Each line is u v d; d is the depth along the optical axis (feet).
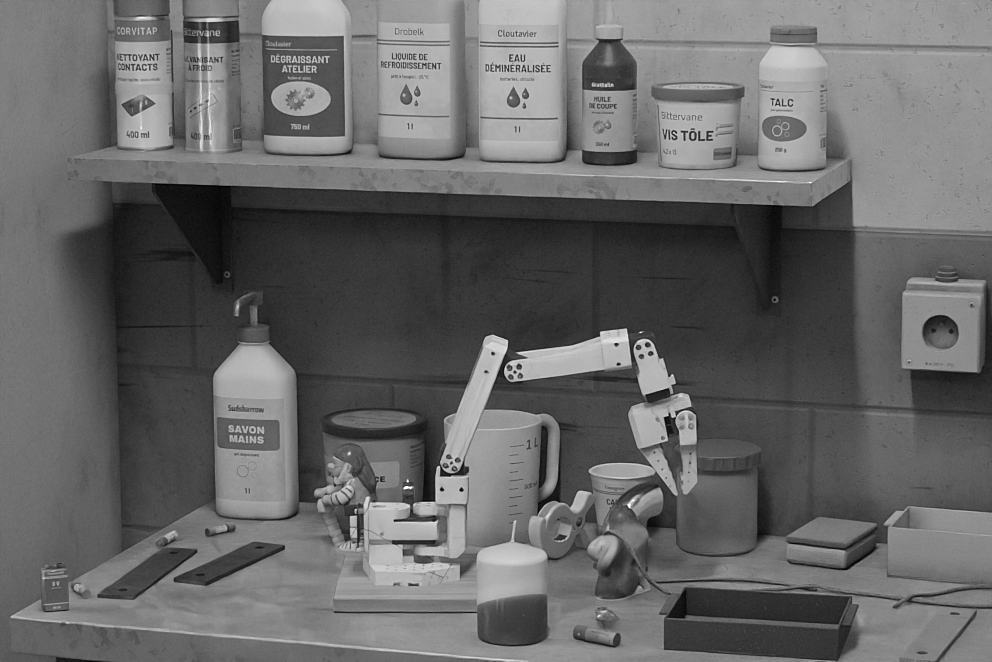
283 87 10.220
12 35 10.139
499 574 8.974
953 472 10.173
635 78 9.904
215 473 10.729
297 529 10.537
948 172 9.994
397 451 10.381
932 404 10.154
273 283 10.866
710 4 10.155
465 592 9.454
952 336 9.957
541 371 9.459
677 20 10.202
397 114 10.104
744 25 10.130
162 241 10.980
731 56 10.164
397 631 9.191
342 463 10.146
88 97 10.762
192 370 11.034
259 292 10.605
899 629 9.180
